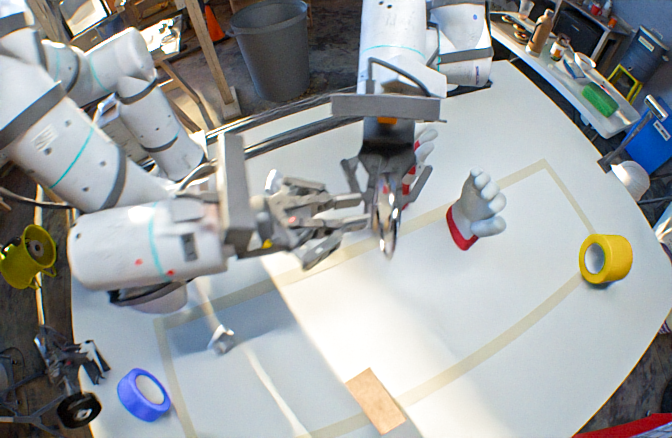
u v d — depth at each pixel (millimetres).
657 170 1749
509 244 652
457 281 615
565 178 746
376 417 470
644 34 1155
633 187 1057
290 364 541
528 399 471
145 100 513
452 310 585
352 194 379
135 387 411
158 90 545
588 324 534
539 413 450
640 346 475
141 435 436
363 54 361
